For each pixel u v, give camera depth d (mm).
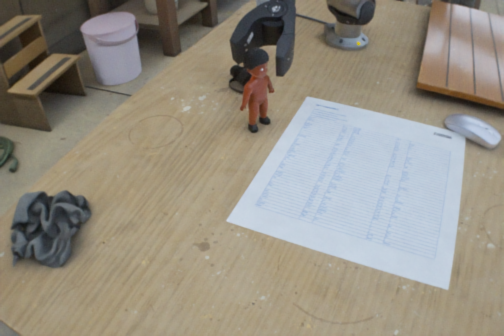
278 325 477
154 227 592
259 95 707
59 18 2381
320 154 703
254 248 563
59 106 2183
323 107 806
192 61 959
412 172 666
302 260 546
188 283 523
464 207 606
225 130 758
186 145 728
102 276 529
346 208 612
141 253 558
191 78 900
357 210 609
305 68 923
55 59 2082
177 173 676
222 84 878
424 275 520
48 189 653
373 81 879
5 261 542
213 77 901
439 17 1073
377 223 589
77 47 2609
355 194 633
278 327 476
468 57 894
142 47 2681
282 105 814
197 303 501
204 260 549
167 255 555
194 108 813
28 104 1912
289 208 615
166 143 734
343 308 491
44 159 1851
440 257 540
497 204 608
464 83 806
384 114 787
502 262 527
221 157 703
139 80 2353
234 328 475
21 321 473
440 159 689
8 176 1768
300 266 539
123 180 666
